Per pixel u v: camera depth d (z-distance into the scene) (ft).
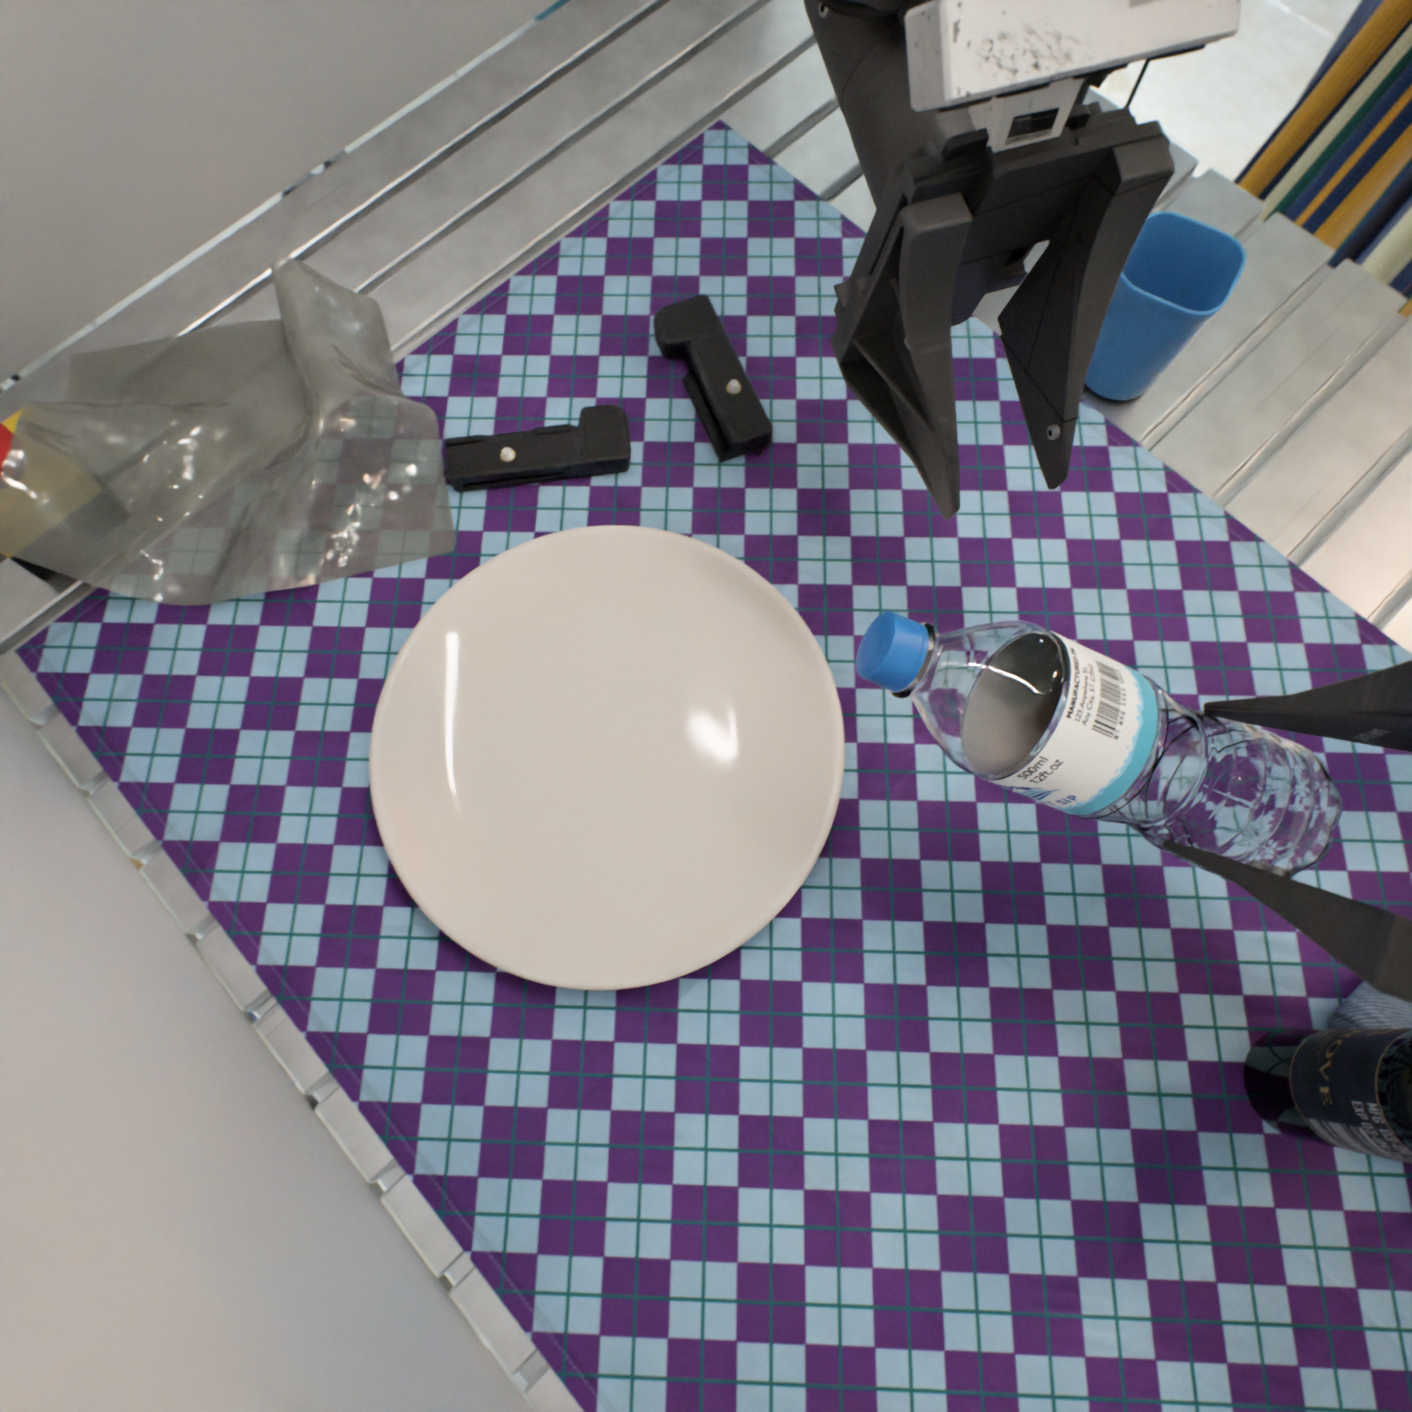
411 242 2.296
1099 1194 1.603
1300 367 2.111
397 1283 1.465
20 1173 0.969
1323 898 0.977
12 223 1.980
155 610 2.001
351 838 1.834
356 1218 1.512
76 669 1.963
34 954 1.298
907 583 1.970
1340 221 3.820
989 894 1.765
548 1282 1.585
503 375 2.163
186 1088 1.371
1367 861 1.764
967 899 1.764
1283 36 6.198
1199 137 5.949
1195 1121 1.634
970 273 1.203
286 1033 1.726
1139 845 1.786
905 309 1.088
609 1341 1.556
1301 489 2.015
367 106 2.361
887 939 1.745
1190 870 1.768
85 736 1.916
